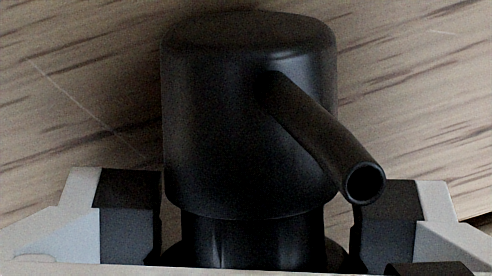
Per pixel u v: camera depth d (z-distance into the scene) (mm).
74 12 187
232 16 181
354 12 195
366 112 210
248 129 171
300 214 180
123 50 193
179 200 180
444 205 187
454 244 174
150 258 190
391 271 156
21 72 193
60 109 199
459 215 230
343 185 135
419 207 186
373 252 185
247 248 179
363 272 187
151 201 185
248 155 172
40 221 177
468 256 172
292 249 180
